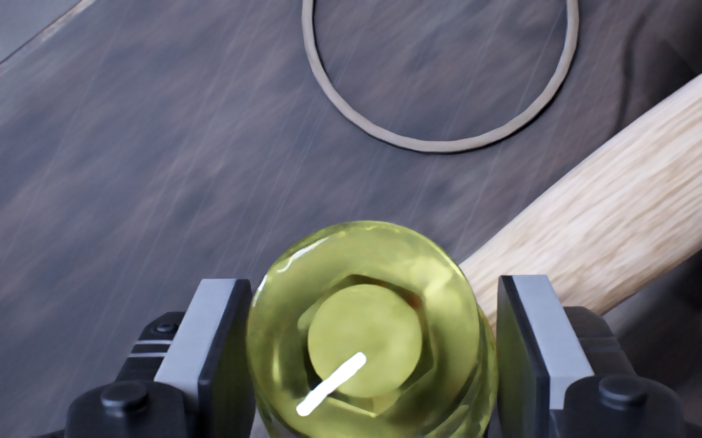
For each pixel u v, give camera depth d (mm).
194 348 122
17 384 286
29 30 1269
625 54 292
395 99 293
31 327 288
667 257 165
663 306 282
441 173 289
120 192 292
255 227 289
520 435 126
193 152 293
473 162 290
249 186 291
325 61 295
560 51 293
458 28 295
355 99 293
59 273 290
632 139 168
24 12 1273
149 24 299
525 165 289
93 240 291
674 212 162
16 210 293
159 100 296
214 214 290
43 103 297
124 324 287
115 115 296
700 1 294
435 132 291
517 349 127
